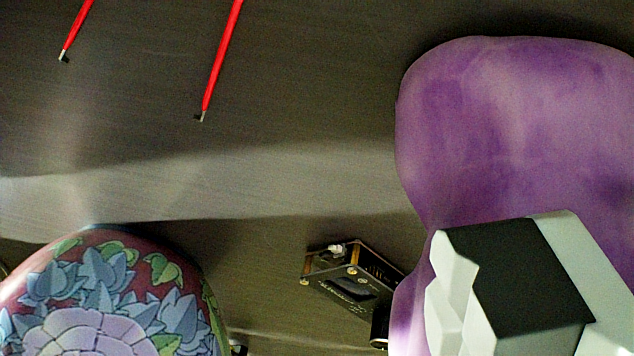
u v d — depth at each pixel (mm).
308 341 403
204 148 251
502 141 162
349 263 301
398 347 162
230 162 255
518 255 61
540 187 157
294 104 220
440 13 177
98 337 254
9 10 204
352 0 179
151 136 250
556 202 155
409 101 186
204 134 243
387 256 295
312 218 279
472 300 58
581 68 161
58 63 223
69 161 277
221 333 309
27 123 258
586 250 61
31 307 260
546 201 155
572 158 160
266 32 195
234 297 366
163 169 268
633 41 170
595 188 157
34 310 258
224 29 197
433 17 179
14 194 315
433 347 72
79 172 283
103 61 218
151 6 193
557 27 172
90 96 236
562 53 162
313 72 206
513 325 54
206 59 209
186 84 221
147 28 201
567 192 156
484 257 61
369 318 321
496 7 171
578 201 155
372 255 291
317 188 260
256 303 367
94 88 231
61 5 198
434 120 181
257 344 426
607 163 160
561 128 159
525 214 153
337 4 181
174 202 289
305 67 205
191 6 191
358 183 252
